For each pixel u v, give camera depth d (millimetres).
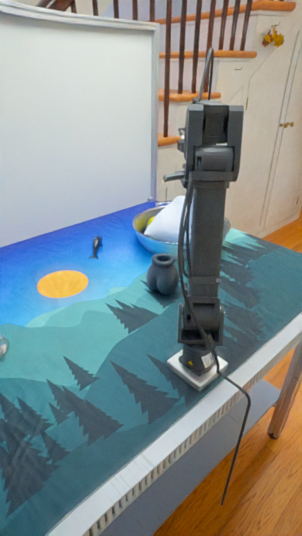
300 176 3044
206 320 585
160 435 543
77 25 983
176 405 589
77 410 581
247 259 1028
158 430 549
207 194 546
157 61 1192
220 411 604
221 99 1921
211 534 1113
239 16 1899
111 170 1273
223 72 1836
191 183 526
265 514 1162
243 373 653
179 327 601
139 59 1162
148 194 1453
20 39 901
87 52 1032
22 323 777
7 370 657
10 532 432
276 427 1350
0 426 554
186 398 601
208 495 1210
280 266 991
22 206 1094
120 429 551
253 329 757
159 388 620
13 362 675
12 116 964
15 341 727
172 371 654
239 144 524
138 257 1041
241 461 1316
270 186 2741
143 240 1025
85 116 1115
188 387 622
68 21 944
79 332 750
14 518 443
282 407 1300
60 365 668
